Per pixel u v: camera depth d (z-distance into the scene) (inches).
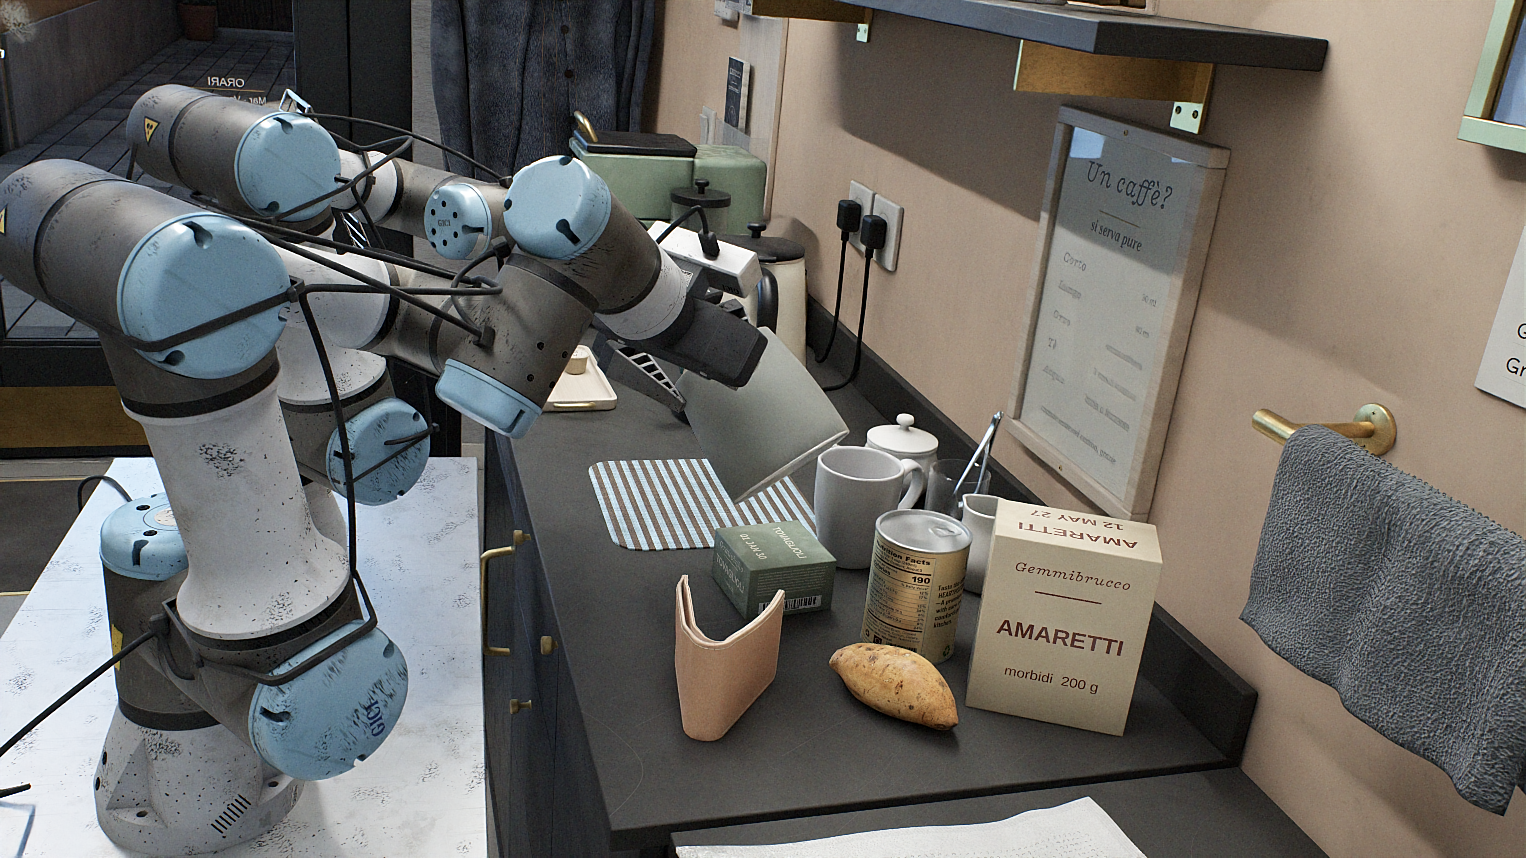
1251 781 37.21
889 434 53.23
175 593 28.39
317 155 34.79
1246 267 37.85
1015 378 50.15
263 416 24.37
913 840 33.01
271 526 25.16
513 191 29.28
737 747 36.45
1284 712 36.62
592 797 41.03
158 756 30.31
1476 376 29.98
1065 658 38.24
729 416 39.09
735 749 36.35
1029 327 49.08
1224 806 35.95
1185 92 39.73
